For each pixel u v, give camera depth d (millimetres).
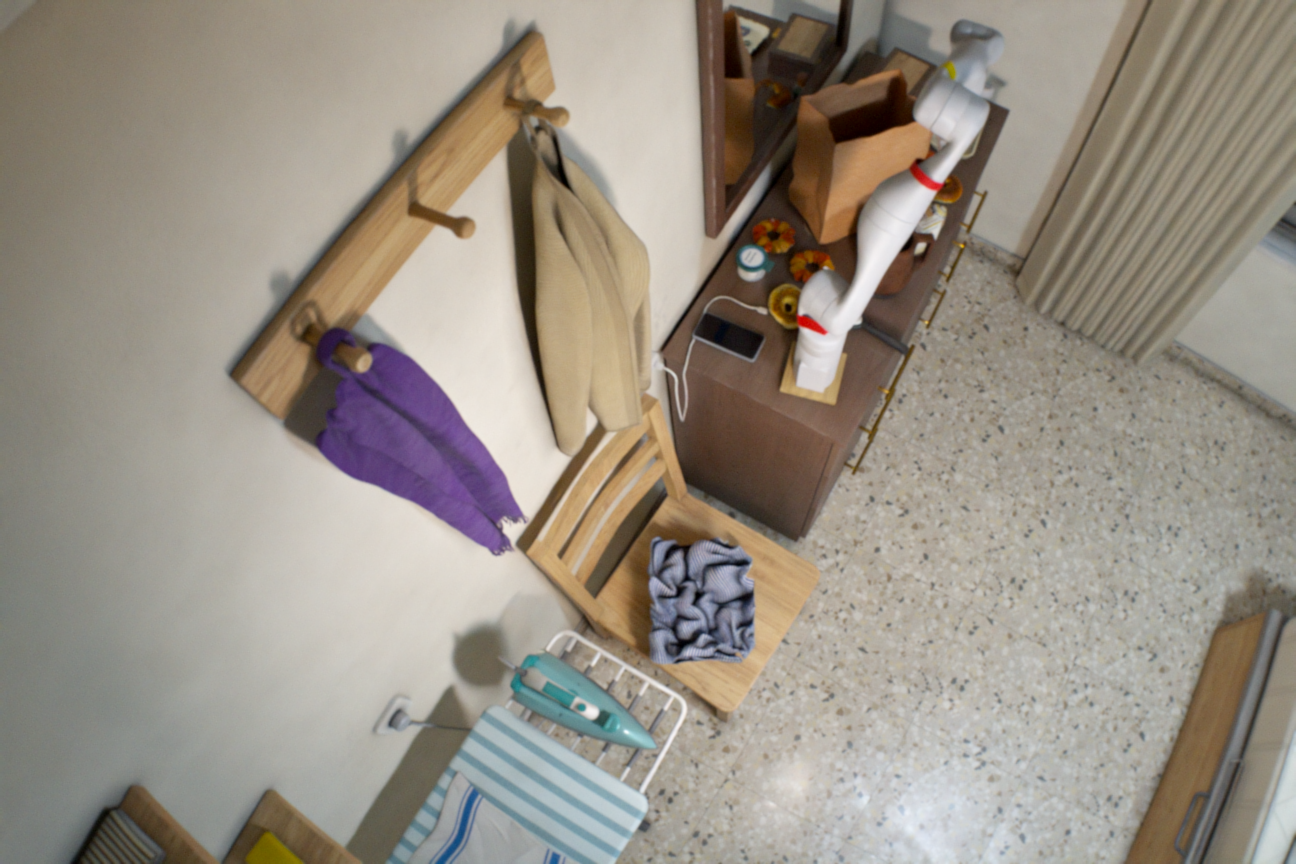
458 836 1400
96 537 613
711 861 2117
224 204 594
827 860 2086
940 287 2769
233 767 979
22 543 534
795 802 2162
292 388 758
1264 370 2331
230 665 886
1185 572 2285
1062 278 2460
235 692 917
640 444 2030
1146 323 2396
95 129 448
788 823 2140
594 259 1037
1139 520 2372
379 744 1419
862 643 2324
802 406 1703
